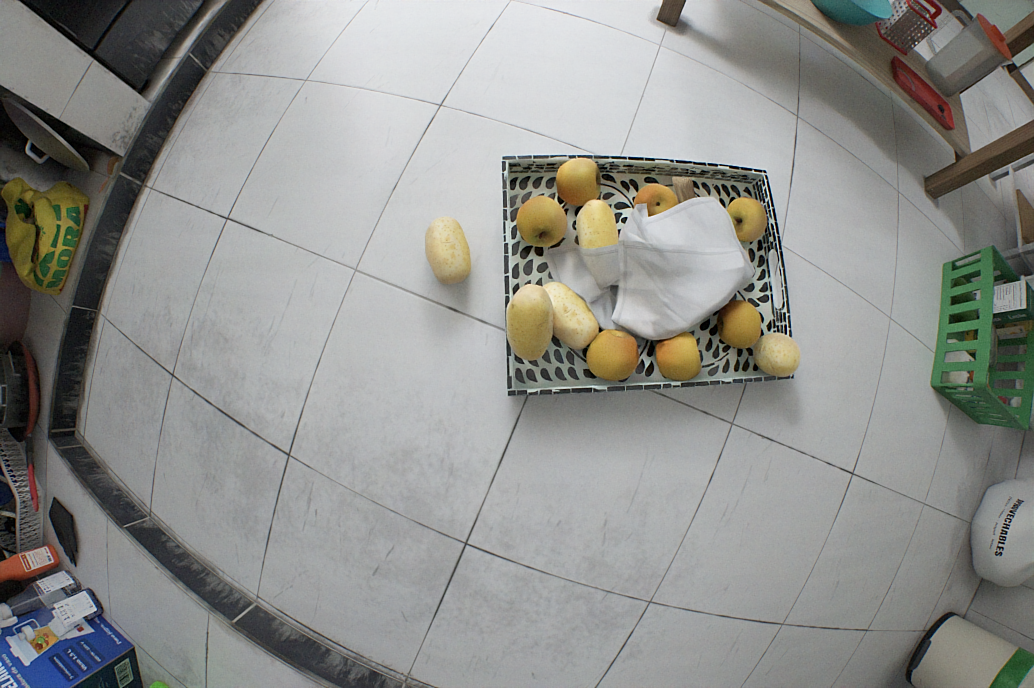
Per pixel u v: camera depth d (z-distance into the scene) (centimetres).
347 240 63.6
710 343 60.8
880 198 63.3
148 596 49.0
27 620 29.4
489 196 63.7
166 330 63.0
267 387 61.9
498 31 66.7
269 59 67.6
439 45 66.6
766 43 66.5
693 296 53.2
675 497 59.7
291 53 67.5
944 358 56.8
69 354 57.0
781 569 58.0
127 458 61.0
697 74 65.5
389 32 67.2
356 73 66.4
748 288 61.4
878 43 49.9
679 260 52.2
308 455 60.9
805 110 64.9
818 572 57.6
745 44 66.3
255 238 64.0
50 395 52.6
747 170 58.5
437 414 61.2
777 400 60.6
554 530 59.6
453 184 64.0
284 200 64.4
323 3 68.8
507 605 58.6
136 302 63.7
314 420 61.4
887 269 62.0
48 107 32.0
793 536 58.5
